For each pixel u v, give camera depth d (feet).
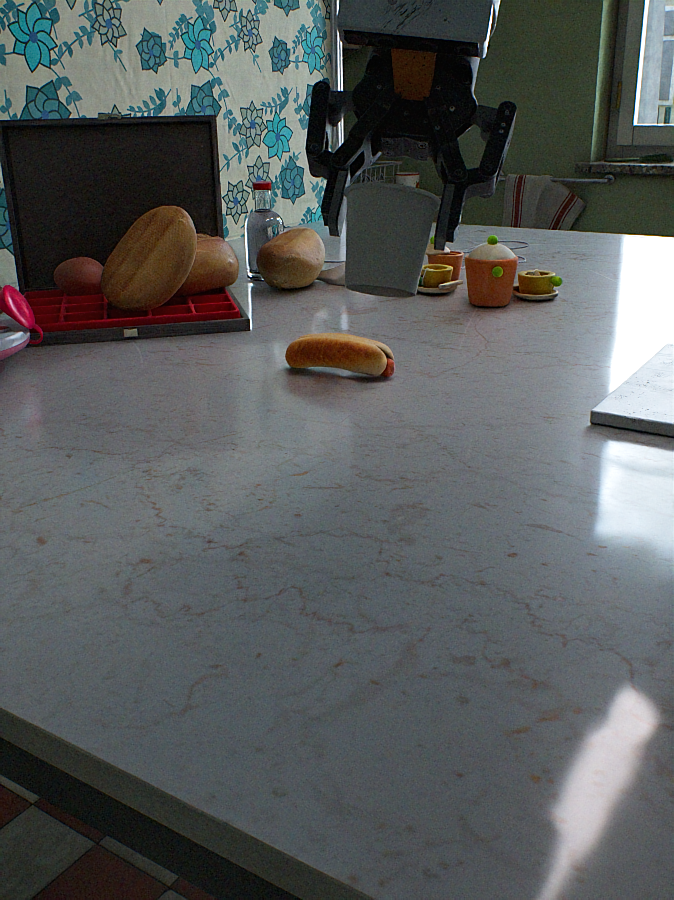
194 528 2.099
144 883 4.851
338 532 2.065
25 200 4.249
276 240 4.577
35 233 4.307
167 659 1.612
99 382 3.195
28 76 4.706
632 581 1.834
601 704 1.470
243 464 2.458
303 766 1.348
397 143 1.953
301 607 1.767
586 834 1.215
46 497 2.280
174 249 3.774
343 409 2.869
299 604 1.777
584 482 2.300
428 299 4.364
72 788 1.514
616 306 4.144
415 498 2.230
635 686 1.513
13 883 4.869
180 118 4.253
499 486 2.287
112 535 2.074
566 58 9.179
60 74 4.869
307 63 6.663
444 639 1.654
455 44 1.754
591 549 1.965
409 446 2.558
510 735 1.404
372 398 2.967
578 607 1.747
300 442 2.605
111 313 3.897
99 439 2.660
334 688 1.524
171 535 2.068
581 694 1.496
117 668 1.590
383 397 2.974
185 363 3.401
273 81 6.374
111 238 4.393
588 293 4.419
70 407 2.942
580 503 2.184
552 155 9.563
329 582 1.855
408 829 1.229
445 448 2.538
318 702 1.490
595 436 2.602
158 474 2.404
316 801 1.281
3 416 2.871
